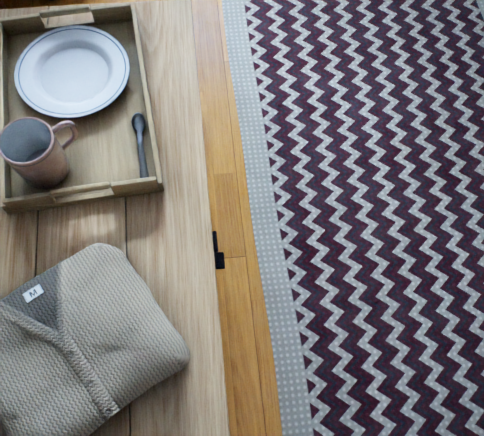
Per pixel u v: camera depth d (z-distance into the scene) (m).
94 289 0.698
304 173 1.354
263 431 1.113
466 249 1.300
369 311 1.225
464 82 1.498
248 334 1.189
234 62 1.474
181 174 0.827
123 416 0.687
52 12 0.872
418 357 1.191
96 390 0.649
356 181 1.354
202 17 1.532
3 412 0.635
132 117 0.846
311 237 1.286
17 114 0.843
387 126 1.424
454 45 1.548
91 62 0.885
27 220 0.782
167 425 0.686
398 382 1.167
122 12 0.905
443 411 1.149
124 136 0.840
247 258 1.258
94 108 0.835
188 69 0.905
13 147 0.762
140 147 0.820
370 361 1.181
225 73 1.462
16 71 0.853
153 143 0.809
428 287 1.256
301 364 1.169
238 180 1.337
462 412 1.150
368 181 1.356
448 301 1.246
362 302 1.232
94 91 0.863
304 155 1.374
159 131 0.855
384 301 1.236
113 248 0.741
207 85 1.443
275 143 1.383
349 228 1.302
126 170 0.817
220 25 1.525
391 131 1.418
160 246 0.779
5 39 0.885
